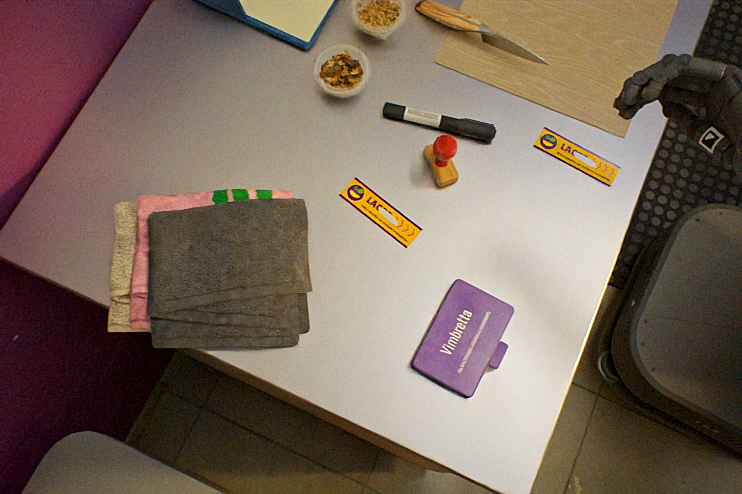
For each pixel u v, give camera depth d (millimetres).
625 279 1690
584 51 867
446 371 731
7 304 880
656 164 1783
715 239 1461
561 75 857
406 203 804
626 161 824
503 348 740
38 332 978
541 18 881
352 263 781
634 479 1556
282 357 748
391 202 804
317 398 736
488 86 852
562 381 745
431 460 720
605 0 890
